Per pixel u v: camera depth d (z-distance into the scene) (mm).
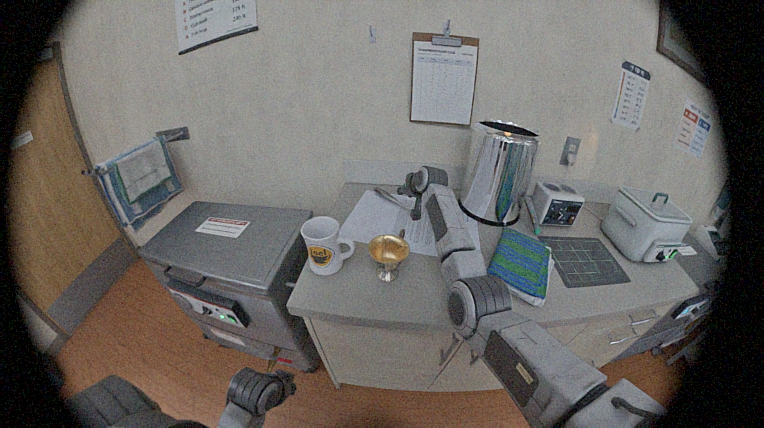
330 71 746
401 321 437
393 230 690
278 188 1056
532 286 444
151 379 824
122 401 83
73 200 988
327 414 866
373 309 463
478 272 360
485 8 546
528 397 165
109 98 860
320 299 484
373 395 957
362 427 815
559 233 644
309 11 629
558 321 394
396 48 676
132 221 753
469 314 297
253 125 895
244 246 719
